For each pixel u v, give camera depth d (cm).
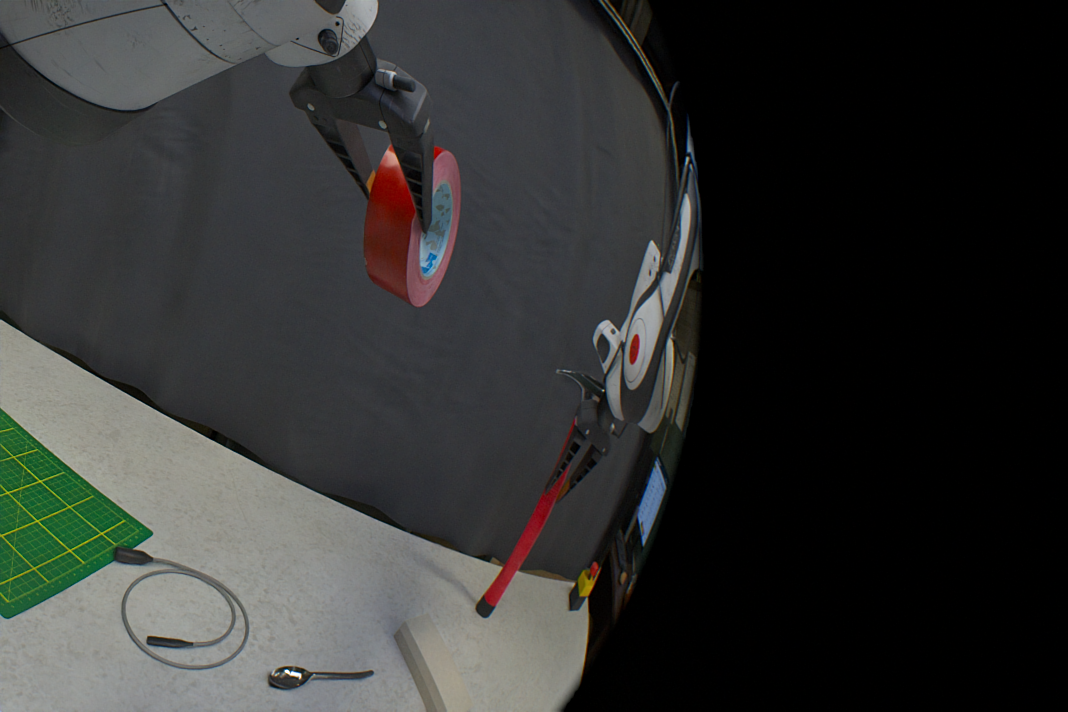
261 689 30.9
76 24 16.8
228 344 78.3
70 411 74.7
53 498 53.8
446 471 54.6
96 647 34.8
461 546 50.3
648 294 9.6
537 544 38.4
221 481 65.5
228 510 59.0
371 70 25.2
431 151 26.1
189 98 79.5
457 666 26.1
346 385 65.1
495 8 44.9
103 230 89.9
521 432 45.4
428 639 30.8
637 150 21.6
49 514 50.9
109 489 58.5
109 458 65.2
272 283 73.7
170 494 60.3
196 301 79.2
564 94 37.7
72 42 17.4
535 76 42.2
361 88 25.7
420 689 25.1
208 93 77.9
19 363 85.3
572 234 39.4
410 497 58.3
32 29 17.8
